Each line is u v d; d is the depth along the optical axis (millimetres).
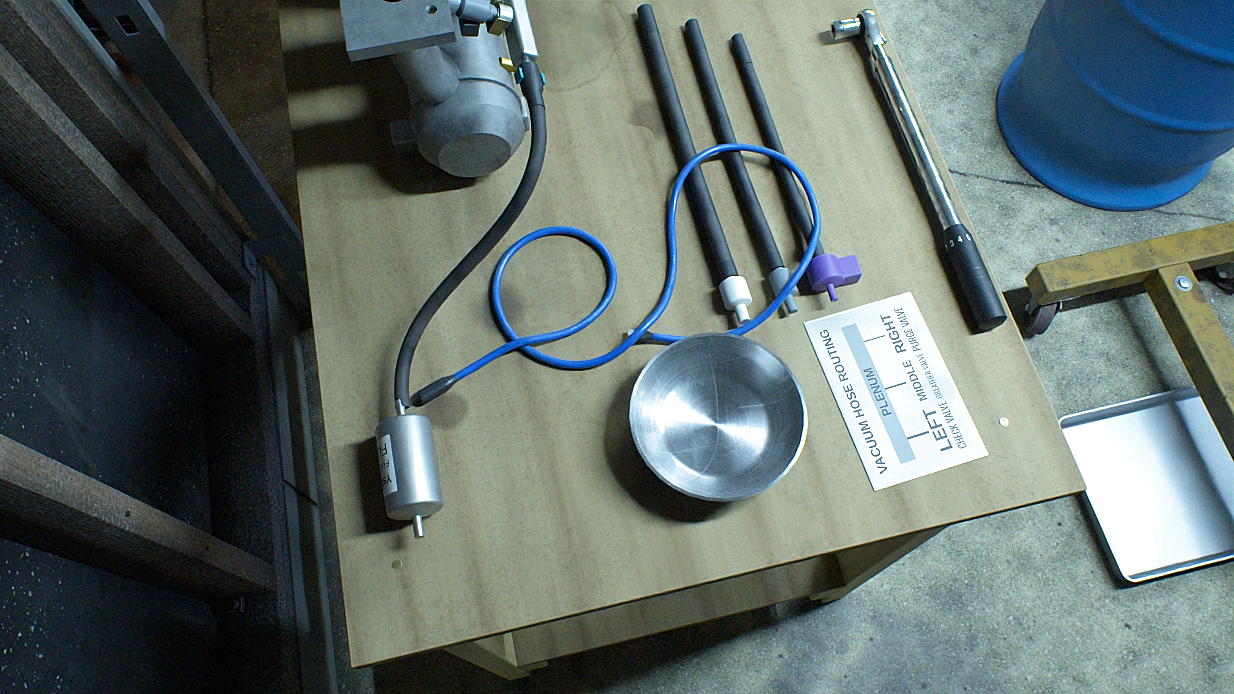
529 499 813
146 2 1103
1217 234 1704
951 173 1954
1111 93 1662
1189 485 1685
